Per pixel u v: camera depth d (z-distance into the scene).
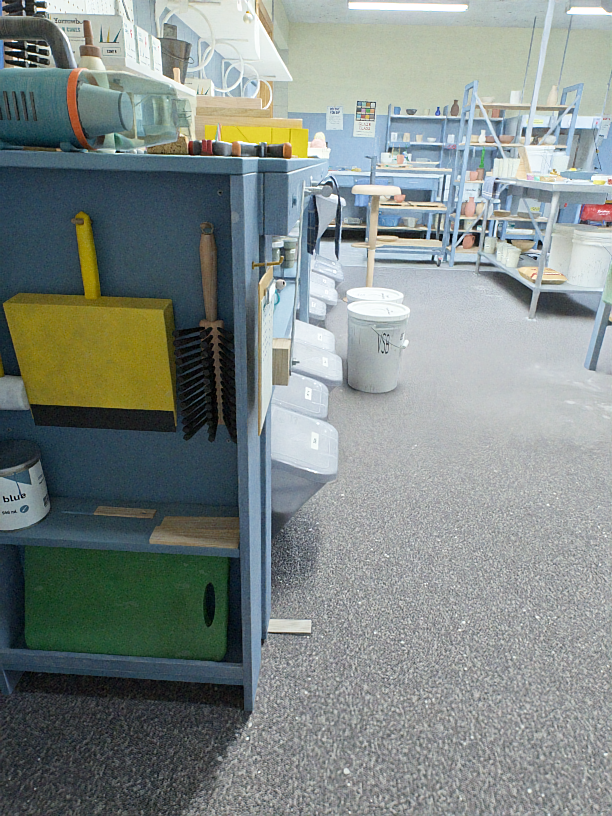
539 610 1.367
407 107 7.044
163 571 1.056
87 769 0.983
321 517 1.694
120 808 0.927
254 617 1.041
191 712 1.090
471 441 2.185
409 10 6.037
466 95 5.494
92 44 0.803
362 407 2.454
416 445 2.141
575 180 4.415
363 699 1.127
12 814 0.913
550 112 6.985
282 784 0.970
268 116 1.693
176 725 1.064
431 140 6.975
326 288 3.387
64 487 1.045
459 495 1.828
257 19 2.179
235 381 0.802
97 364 0.871
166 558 1.054
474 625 1.316
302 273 2.509
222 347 0.853
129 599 1.064
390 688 1.152
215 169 0.680
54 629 1.075
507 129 6.993
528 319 3.916
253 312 0.829
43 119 0.686
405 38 6.739
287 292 2.383
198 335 0.860
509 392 2.666
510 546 1.592
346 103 7.061
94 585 1.064
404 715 1.097
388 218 7.071
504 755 1.029
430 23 6.575
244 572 0.948
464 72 6.854
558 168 4.919
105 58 1.141
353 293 2.875
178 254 0.853
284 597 1.382
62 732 1.044
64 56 0.685
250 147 0.886
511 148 6.645
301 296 2.553
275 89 7.037
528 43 6.696
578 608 1.377
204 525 0.977
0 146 0.717
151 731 1.051
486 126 7.087
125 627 1.069
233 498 1.036
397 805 0.944
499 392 2.663
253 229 0.788
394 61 6.844
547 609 1.370
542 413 2.452
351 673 1.183
